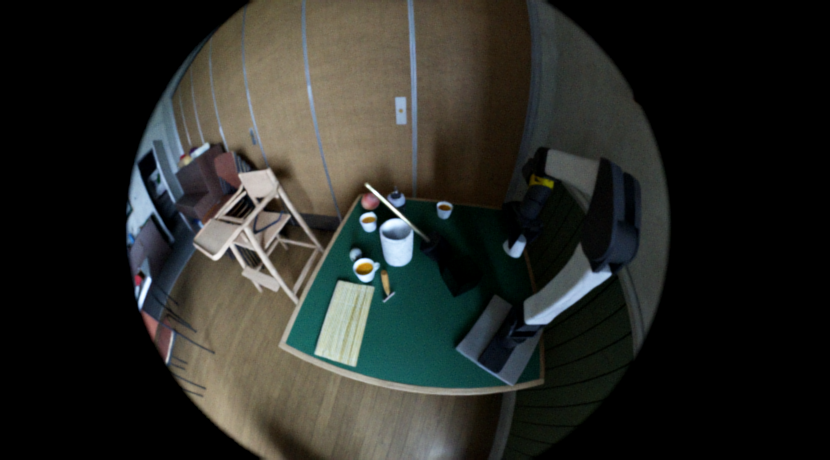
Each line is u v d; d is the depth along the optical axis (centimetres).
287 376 74.4
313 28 50.6
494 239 64.9
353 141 104.5
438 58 62.2
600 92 21.1
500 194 108.6
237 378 60.3
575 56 23.0
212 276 125.4
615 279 25.1
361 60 68.0
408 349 39.2
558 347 42.8
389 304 49.0
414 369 35.1
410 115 87.8
